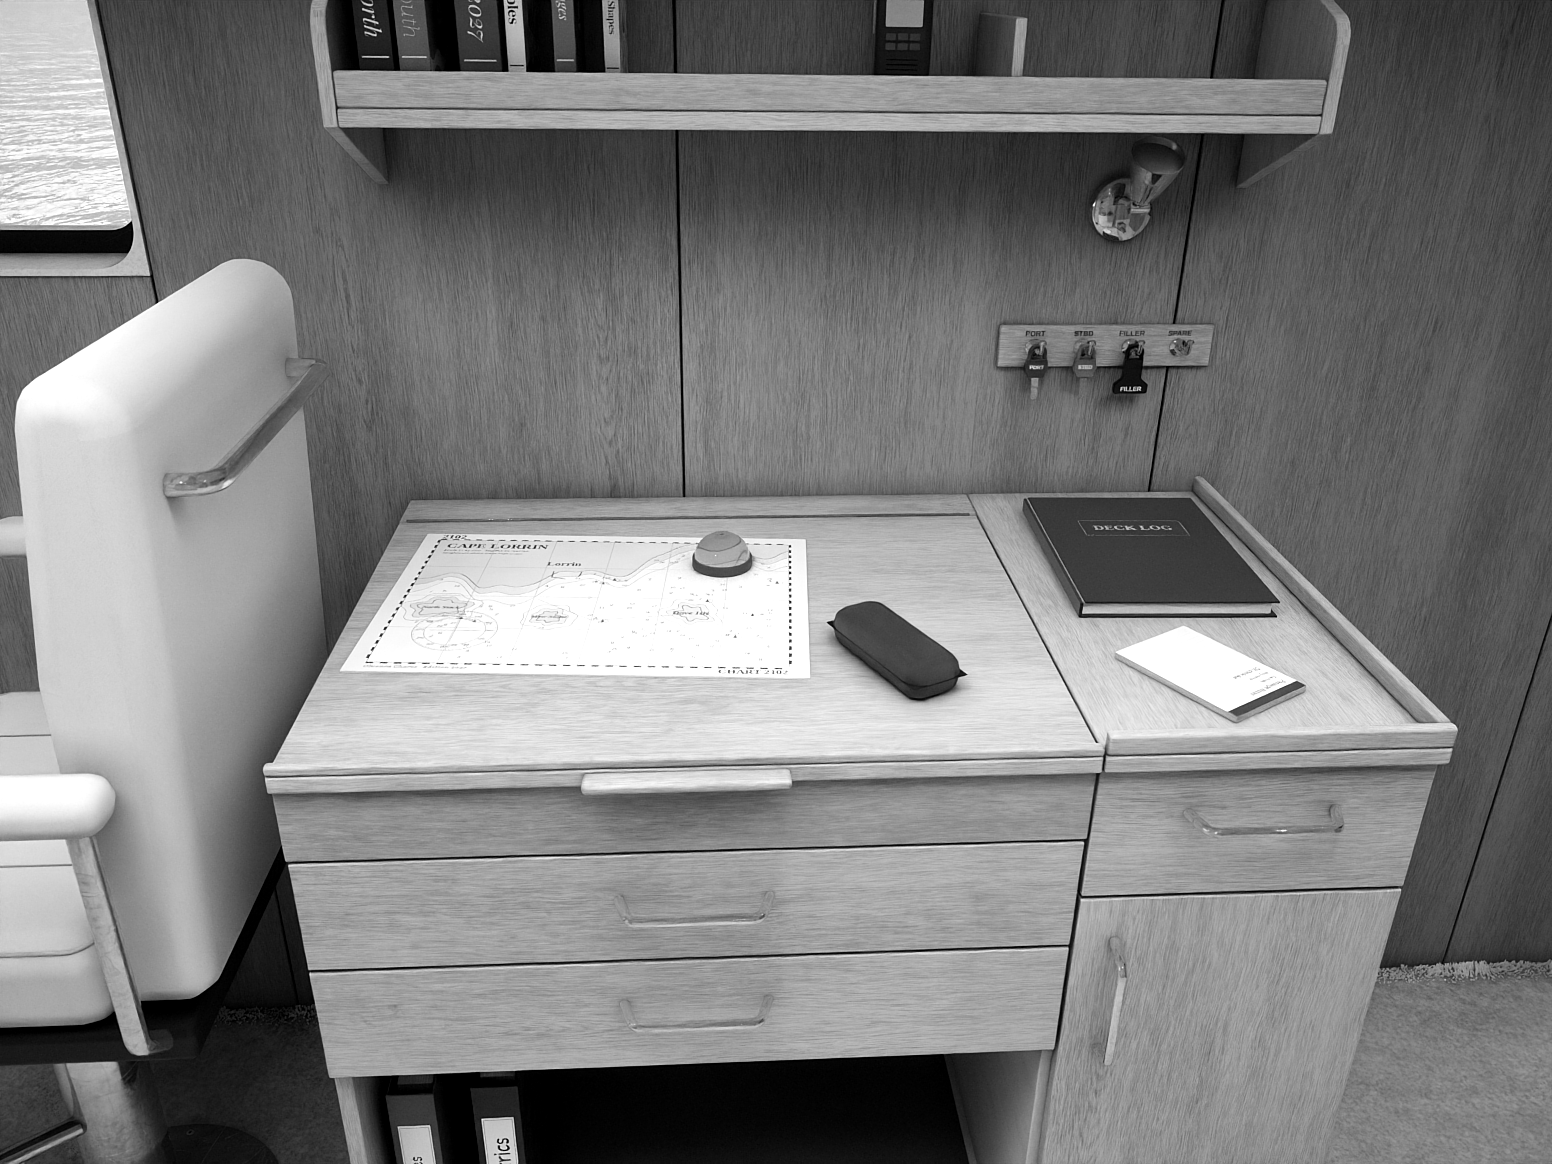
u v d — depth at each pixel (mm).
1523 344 1639
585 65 1423
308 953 1168
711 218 1505
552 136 1454
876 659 1221
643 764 1087
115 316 1511
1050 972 1236
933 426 1637
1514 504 1740
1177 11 1438
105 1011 1176
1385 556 1762
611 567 1451
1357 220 1555
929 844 1163
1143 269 1565
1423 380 1652
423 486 1629
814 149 1478
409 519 1576
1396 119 1505
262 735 1288
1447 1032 1973
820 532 1556
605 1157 1629
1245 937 1232
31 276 1485
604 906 1166
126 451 957
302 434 1391
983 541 1538
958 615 1358
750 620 1337
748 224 1511
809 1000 1232
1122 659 1268
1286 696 1203
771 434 1628
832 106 1280
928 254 1540
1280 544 1744
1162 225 1543
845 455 1647
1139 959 1236
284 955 1945
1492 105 1505
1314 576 1769
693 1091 1727
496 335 1550
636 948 1190
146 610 1009
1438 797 1953
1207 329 1595
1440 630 1821
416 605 1358
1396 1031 1974
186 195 1457
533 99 1259
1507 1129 1807
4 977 1139
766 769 1097
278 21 1385
